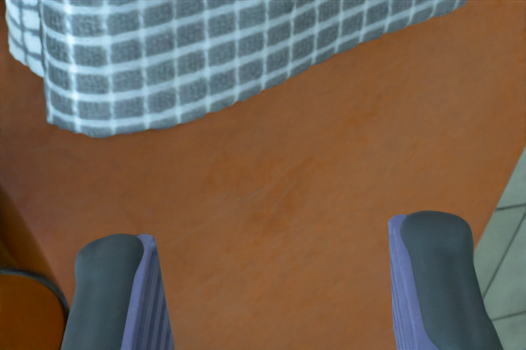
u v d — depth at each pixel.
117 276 0.200
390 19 0.454
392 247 0.205
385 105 0.586
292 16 0.419
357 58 0.555
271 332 0.657
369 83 0.570
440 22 0.569
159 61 0.401
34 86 0.471
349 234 0.637
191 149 0.538
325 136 0.578
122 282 0.199
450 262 0.196
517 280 2.373
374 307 0.693
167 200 0.550
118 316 0.192
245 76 0.423
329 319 0.678
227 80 0.419
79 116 0.410
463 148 0.641
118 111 0.408
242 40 0.412
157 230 0.559
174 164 0.538
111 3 0.377
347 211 0.624
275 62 0.427
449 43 0.582
